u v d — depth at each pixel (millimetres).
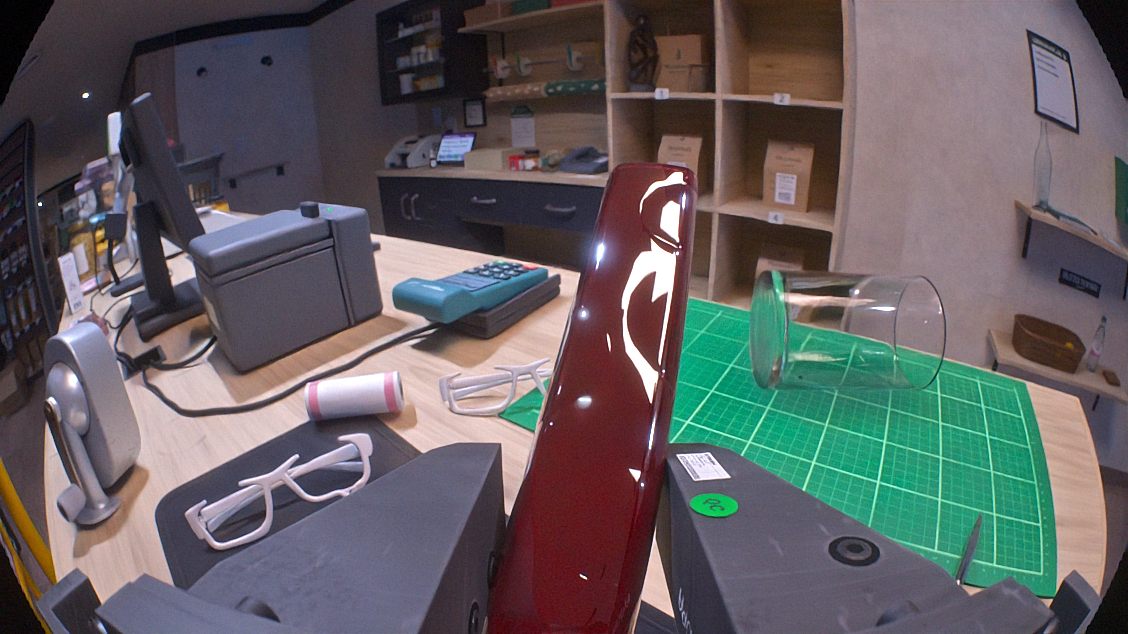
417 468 93
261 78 2994
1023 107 993
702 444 105
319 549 61
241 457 324
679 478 88
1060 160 950
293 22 3019
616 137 1717
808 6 1334
